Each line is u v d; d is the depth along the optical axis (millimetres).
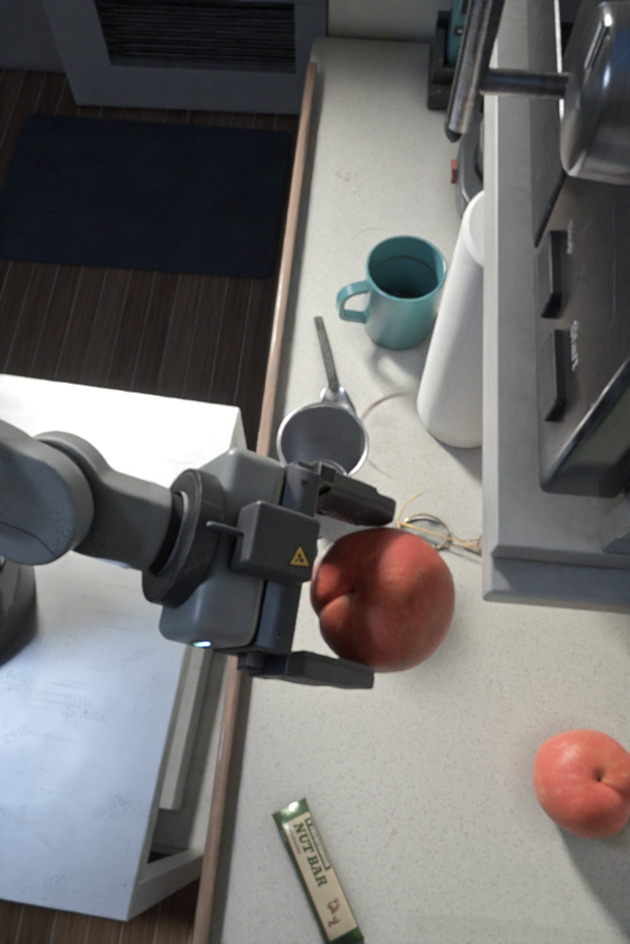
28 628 757
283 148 2151
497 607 744
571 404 260
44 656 747
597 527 306
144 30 2121
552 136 318
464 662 723
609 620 740
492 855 660
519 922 640
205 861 642
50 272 1990
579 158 194
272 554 363
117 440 837
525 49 410
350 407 821
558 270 288
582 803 610
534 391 330
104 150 2144
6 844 683
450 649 728
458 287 607
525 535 305
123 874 674
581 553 303
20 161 2127
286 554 367
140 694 734
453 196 941
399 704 708
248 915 642
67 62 2080
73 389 861
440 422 778
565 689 714
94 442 836
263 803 675
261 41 2019
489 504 324
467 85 290
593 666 723
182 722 1320
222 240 2025
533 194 345
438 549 766
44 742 716
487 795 679
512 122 390
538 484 313
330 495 426
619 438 247
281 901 646
